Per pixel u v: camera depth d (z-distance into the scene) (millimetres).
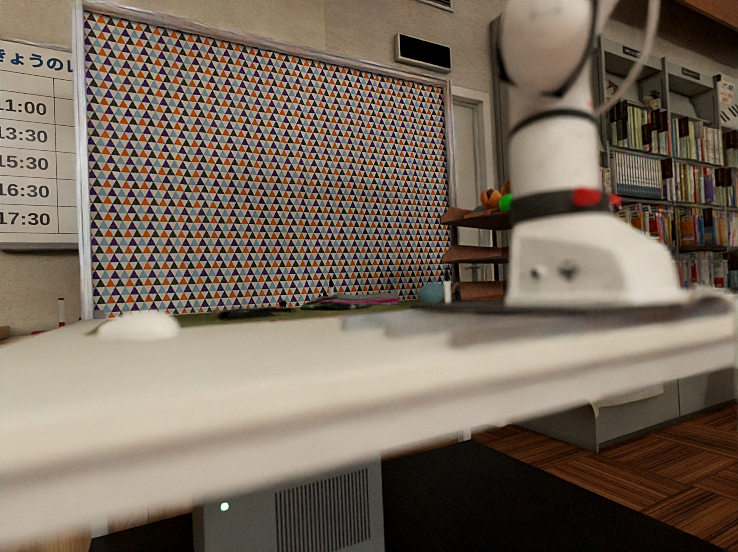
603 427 2306
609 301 445
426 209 1918
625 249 461
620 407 2381
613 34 3483
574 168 531
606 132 2999
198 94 1482
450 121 1956
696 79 3653
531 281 541
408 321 457
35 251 1671
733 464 2051
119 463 232
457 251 1320
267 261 1577
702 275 3325
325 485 1031
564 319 404
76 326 956
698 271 3326
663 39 3829
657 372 466
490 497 1377
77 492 223
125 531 1276
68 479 222
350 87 1757
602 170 2932
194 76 1481
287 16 2190
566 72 531
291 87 1640
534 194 544
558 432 2472
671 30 3897
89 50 1340
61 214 1704
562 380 396
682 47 3974
